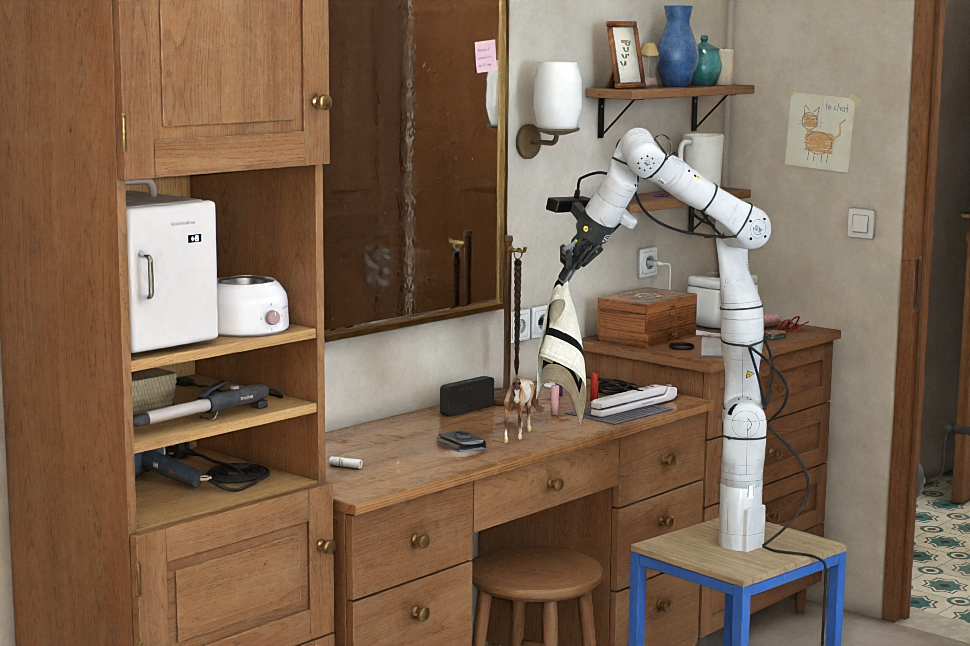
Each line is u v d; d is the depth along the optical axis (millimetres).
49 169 2952
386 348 3940
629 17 4477
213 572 3070
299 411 3213
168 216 2922
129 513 2931
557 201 3407
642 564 3591
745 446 3525
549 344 3473
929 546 5425
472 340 4168
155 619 2978
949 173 6020
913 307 4562
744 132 4853
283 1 3017
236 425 3097
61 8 2861
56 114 2914
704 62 4581
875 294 4631
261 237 3291
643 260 4652
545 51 4233
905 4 4451
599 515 3992
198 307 3000
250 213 3305
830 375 4660
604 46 4412
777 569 3454
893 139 4530
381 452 3644
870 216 4599
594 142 4433
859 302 4669
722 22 4810
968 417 5835
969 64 6028
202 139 2917
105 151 2829
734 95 4859
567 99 4082
